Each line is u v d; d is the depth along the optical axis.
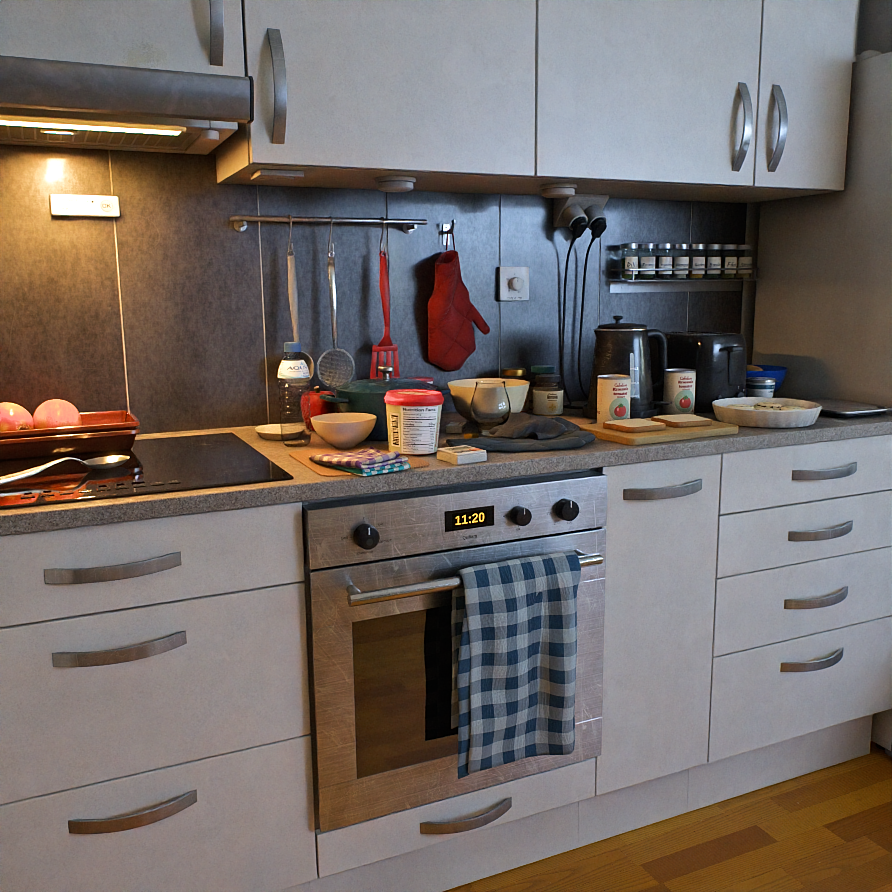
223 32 1.505
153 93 1.387
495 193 2.147
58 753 1.348
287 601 1.466
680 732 1.890
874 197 2.133
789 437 1.856
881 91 2.091
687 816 2.013
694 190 2.135
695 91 1.959
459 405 1.967
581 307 2.292
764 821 1.991
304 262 1.988
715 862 1.852
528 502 1.609
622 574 1.756
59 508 1.276
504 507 1.589
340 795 1.541
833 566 2.010
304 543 1.471
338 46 1.615
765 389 2.206
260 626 1.453
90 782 1.376
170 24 1.491
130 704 1.383
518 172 1.808
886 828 1.961
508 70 1.763
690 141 1.975
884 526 2.062
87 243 1.795
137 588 1.359
